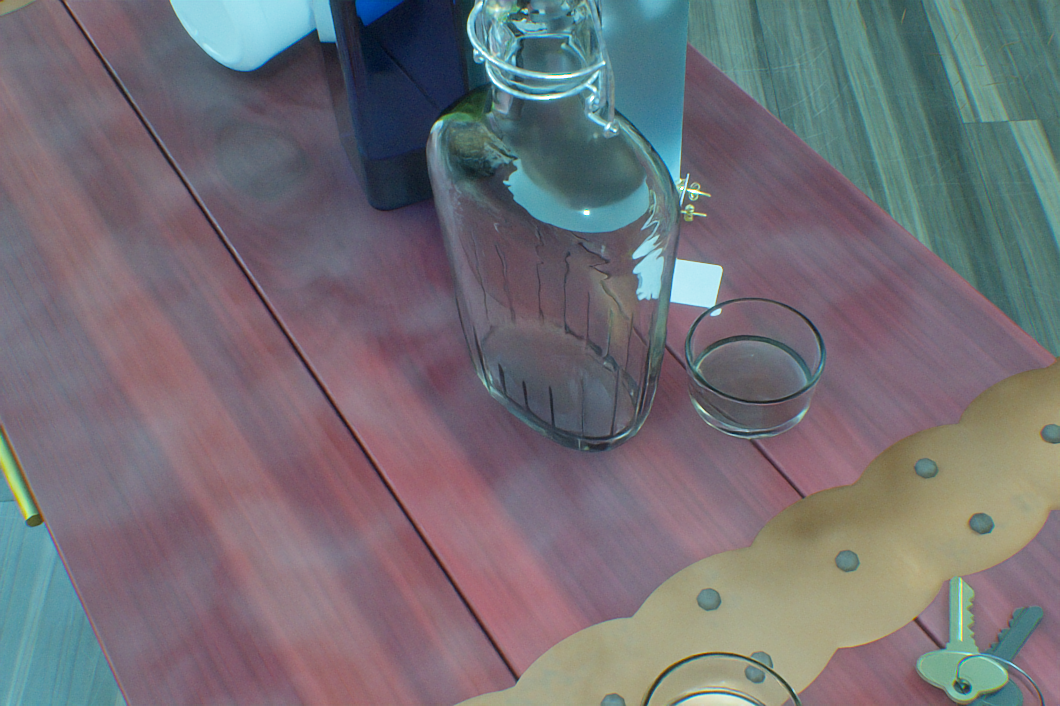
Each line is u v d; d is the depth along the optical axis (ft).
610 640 1.564
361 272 1.968
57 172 2.138
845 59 4.897
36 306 1.953
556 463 1.734
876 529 1.644
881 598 1.584
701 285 1.918
